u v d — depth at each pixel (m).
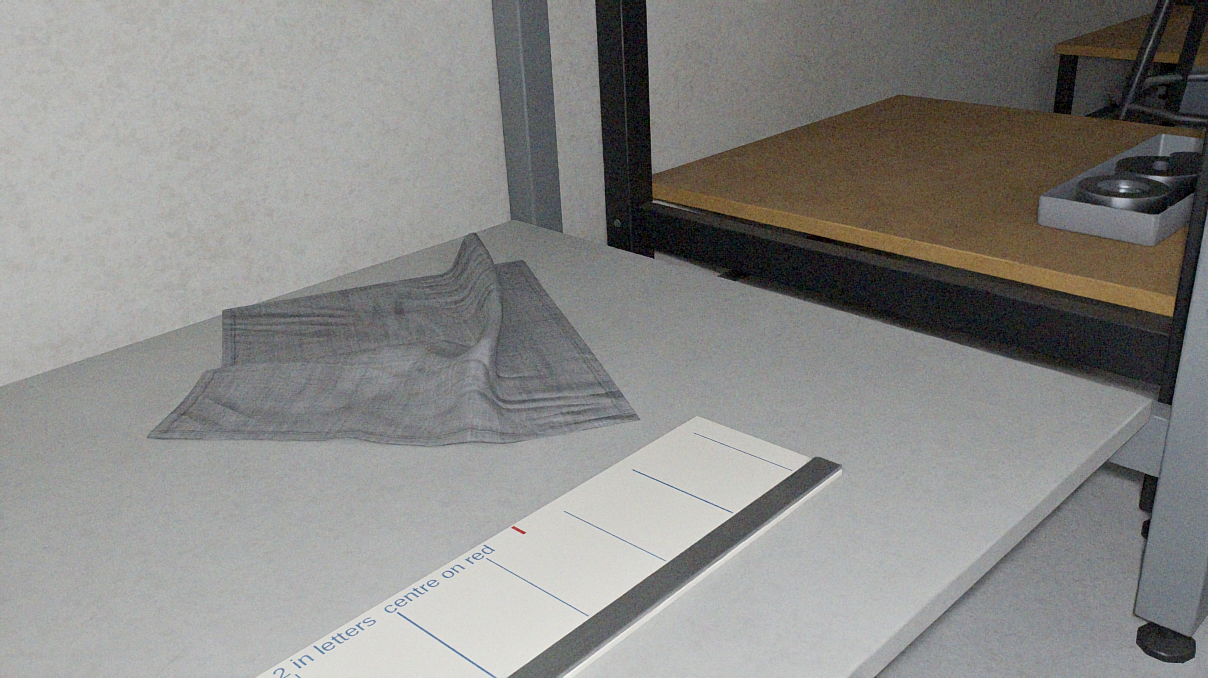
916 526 0.587
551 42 1.147
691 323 0.857
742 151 1.344
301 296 0.954
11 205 0.814
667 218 1.185
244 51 0.912
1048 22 1.965
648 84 1.182
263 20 0.917
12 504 0.654
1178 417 0.703
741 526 0.583
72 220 0.848
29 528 0.629
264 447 0.704
